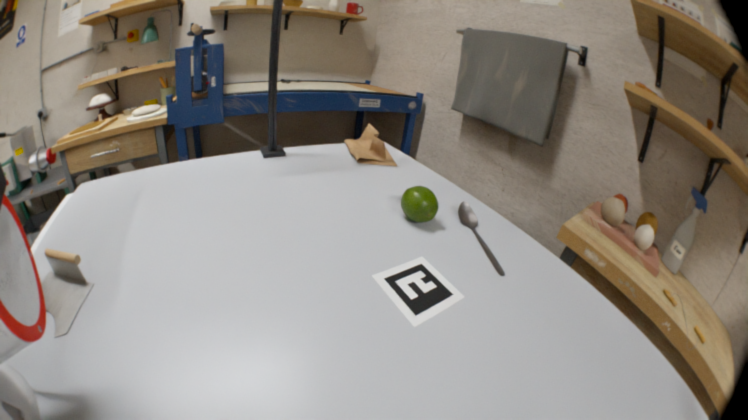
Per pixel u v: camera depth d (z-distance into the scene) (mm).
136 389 145
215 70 830
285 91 1040
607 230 470
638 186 503
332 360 226
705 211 217
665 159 385
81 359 136
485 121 985
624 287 344
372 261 357
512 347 242
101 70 905
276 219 417
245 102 970
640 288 304
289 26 1404
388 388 205
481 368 222
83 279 216
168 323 221
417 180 616
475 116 1017
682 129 257
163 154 979
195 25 596
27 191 622
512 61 791
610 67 497
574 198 756
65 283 199
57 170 870
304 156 673
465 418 176
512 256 393
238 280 296
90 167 781
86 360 139
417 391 203
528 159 921
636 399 127
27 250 87
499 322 275
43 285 173
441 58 1224
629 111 482
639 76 402
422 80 1394
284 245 365
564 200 797
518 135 860
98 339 167
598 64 537
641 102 355
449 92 1238
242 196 467
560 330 256
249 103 980
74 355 134
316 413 178
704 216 243
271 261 333
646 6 185
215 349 212
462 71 1031
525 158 934
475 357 234
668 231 396
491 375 214
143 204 401
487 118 969
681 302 234
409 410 186
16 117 526
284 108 1065
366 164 667
